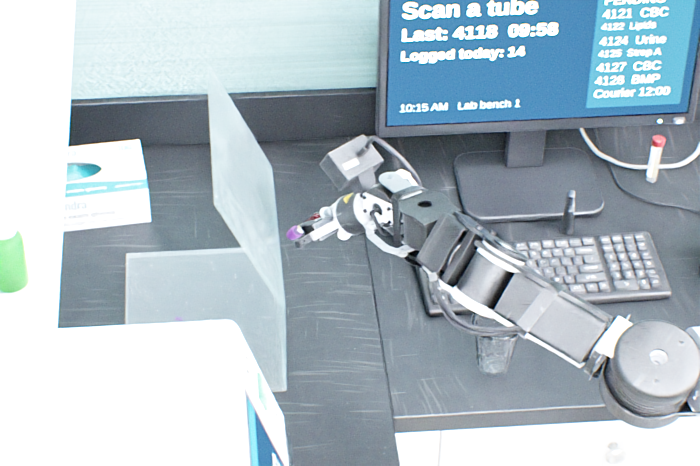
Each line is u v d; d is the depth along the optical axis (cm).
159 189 255.9
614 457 229.0
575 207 252.3
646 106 247.9
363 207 210.5
